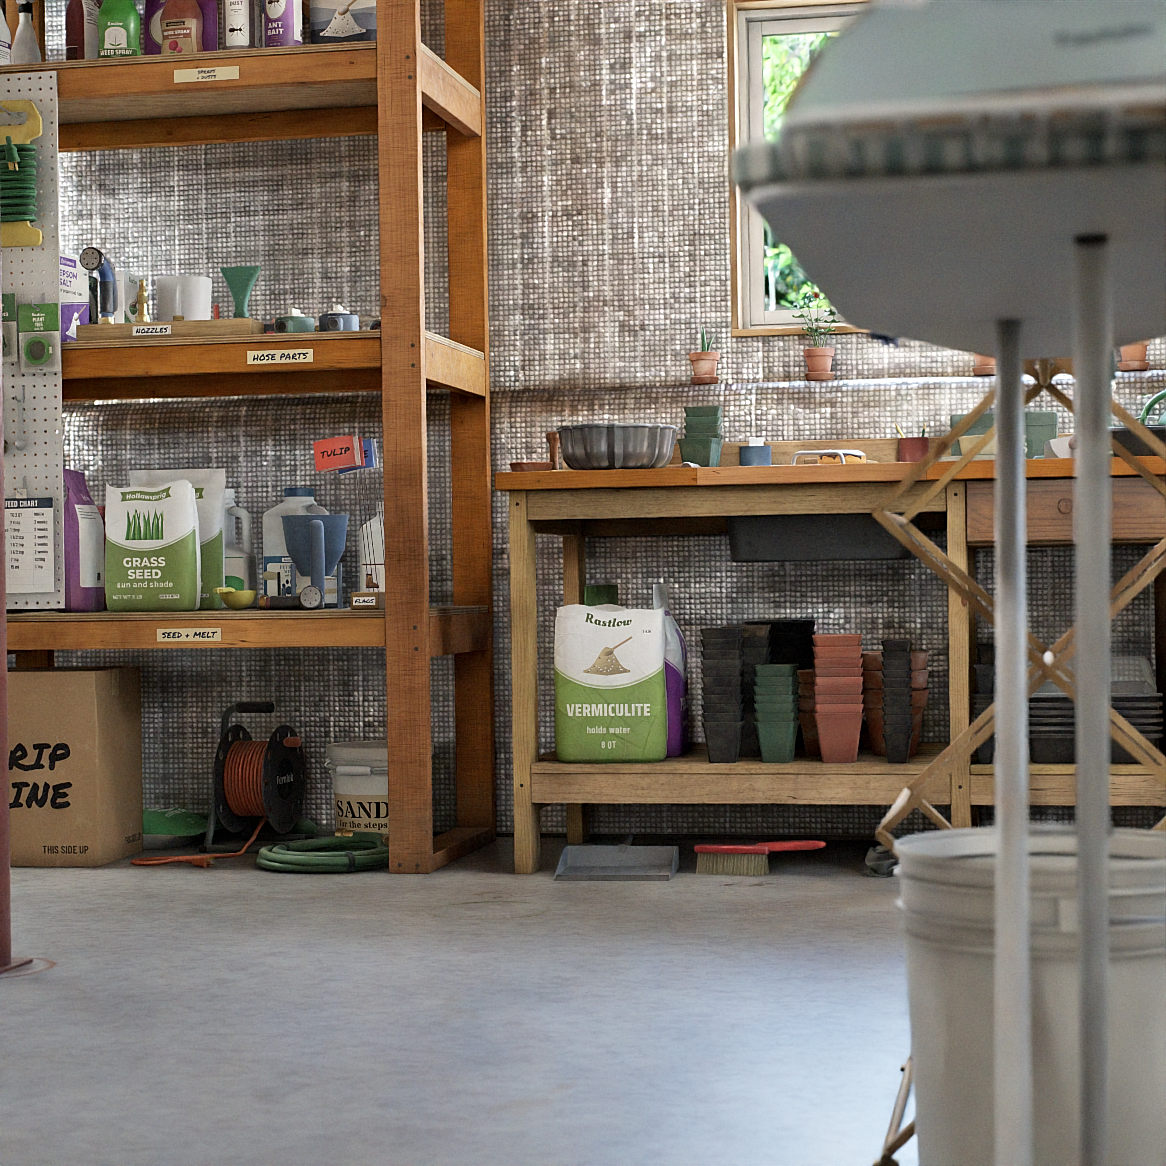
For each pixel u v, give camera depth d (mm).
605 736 4830
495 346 5697
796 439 5385
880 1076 2835
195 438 5689
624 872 4810
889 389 5354
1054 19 1139
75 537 5154
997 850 1668
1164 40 1119
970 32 1157
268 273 5815
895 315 1893
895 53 1174
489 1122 2625
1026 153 1256
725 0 5578
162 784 5704
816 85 1196
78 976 3651
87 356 5022
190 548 5061
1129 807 5234
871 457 5307
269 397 5814
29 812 5089
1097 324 1481
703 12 5590
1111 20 1129
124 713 5240
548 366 5670
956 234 1446
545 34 5668
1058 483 4609
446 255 5722
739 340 5571
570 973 3610
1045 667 2356
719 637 4786
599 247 5643
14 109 4984
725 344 5579
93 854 5068
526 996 3416
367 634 4893
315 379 5504
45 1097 2788
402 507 4871
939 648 5316
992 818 5292
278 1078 2876
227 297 5839
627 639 4847
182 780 5695
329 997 3432
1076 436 1539
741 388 5439
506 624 5526
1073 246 1507
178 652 5698
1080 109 1149
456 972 3635
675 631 5018
